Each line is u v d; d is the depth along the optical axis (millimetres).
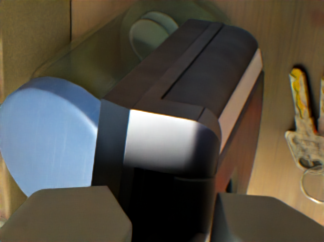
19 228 176
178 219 210
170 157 206
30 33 452
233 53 280
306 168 423
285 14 392
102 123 214
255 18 403
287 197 446
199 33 296
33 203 190
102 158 215
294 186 439
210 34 296
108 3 454
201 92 230
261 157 443
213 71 252
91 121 362
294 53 400
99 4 459
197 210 209
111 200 191
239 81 268
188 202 208
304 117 409
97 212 184
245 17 406
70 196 193
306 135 414
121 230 175
